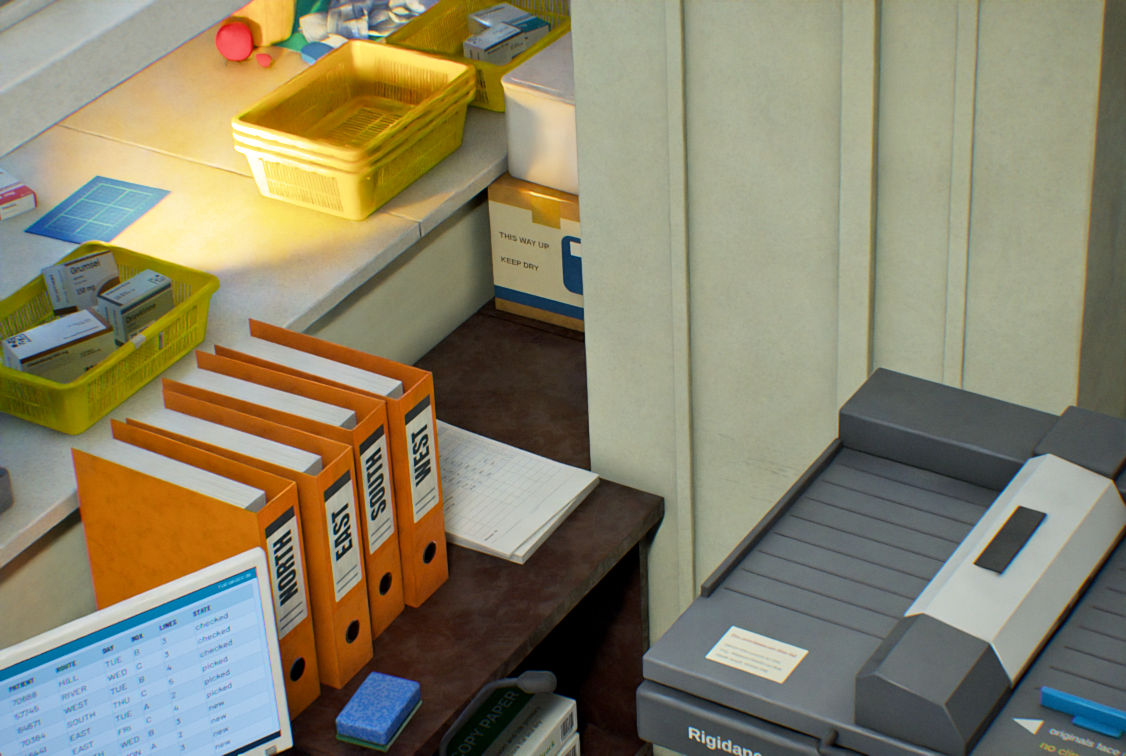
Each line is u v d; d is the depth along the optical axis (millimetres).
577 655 3863
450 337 4021
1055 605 2812
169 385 3358
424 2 4375
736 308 3422
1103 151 3065
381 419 3291
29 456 3345
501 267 4035
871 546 2967
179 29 2419
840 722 2717
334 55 3999
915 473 3082
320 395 3339
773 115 3243
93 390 3367
